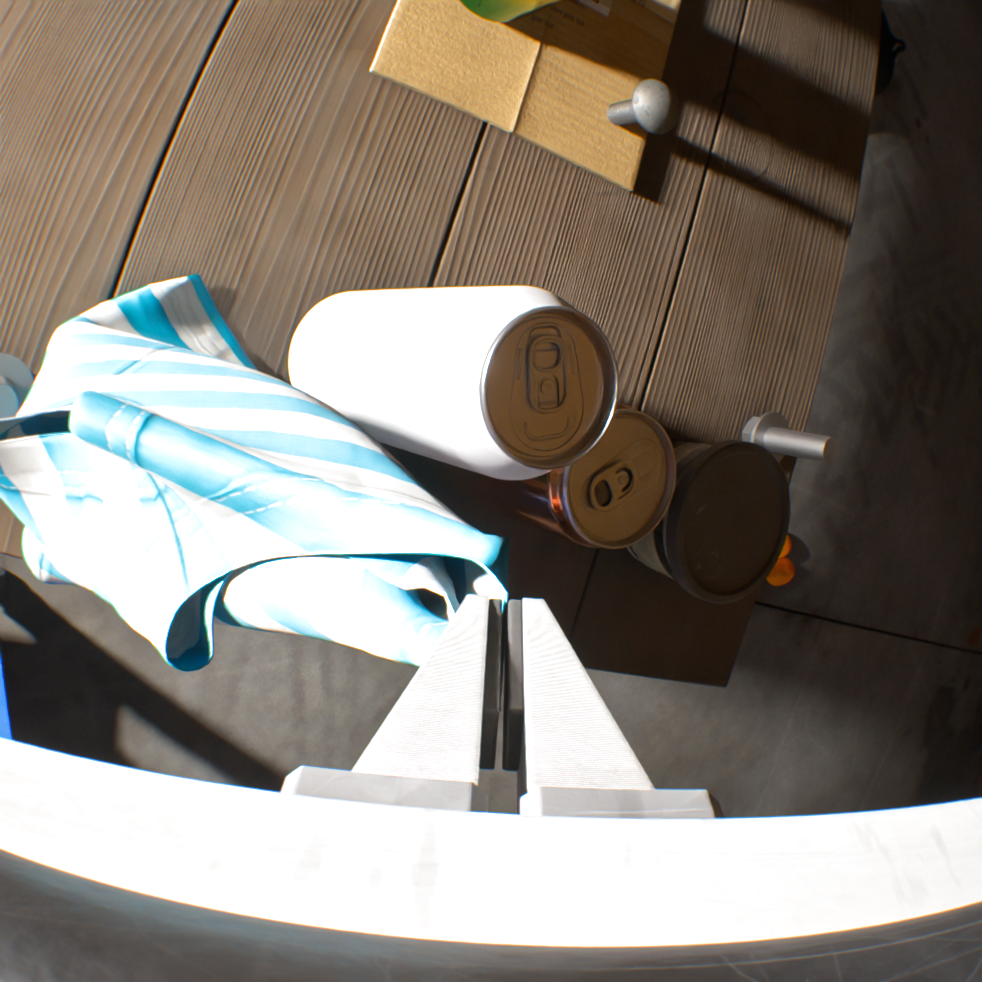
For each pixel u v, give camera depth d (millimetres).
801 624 1911
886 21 1497
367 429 372
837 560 1943
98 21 344
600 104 491
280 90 401
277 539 176
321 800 61
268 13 389
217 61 382
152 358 291
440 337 302
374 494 167
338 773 80
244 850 54
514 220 479
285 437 206
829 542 1916
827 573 1931
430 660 112
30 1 318
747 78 552
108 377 270
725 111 545
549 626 126
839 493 1909
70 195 359
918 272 1971
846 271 1822
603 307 518
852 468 1922
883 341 1923
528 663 114
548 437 308
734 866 56
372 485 172
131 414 176
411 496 170
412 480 185
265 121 401
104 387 259
